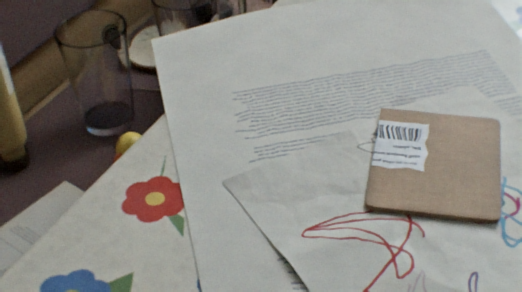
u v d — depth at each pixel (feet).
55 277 1.696
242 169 1.919
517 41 2.260
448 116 2.004
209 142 2.001
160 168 1.940
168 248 1.742
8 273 1.712
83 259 1.730
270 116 2.065
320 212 1.794
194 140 2.010
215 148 1.982
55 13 3.759
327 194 1.836
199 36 2.407
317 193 1.841
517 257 1.666
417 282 1.630
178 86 2.192
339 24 2.378
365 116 2.042
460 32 2.310
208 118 2.073
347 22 2.384
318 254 1.687
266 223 1.777
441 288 1.615
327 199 1.824
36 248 1.762
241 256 1.710
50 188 3.348
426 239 1.717
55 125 3.667
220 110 2.095
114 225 1.803
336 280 1.643
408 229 1.742
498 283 1.615
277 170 1.907
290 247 1.712
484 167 1.858
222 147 1.984
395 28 2.344
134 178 1.918
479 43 2.264
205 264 1.699
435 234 1.727
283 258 1.700
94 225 1.806
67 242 1.771
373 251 1.697
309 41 2.316
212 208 1.824
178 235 1.769
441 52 2.240
